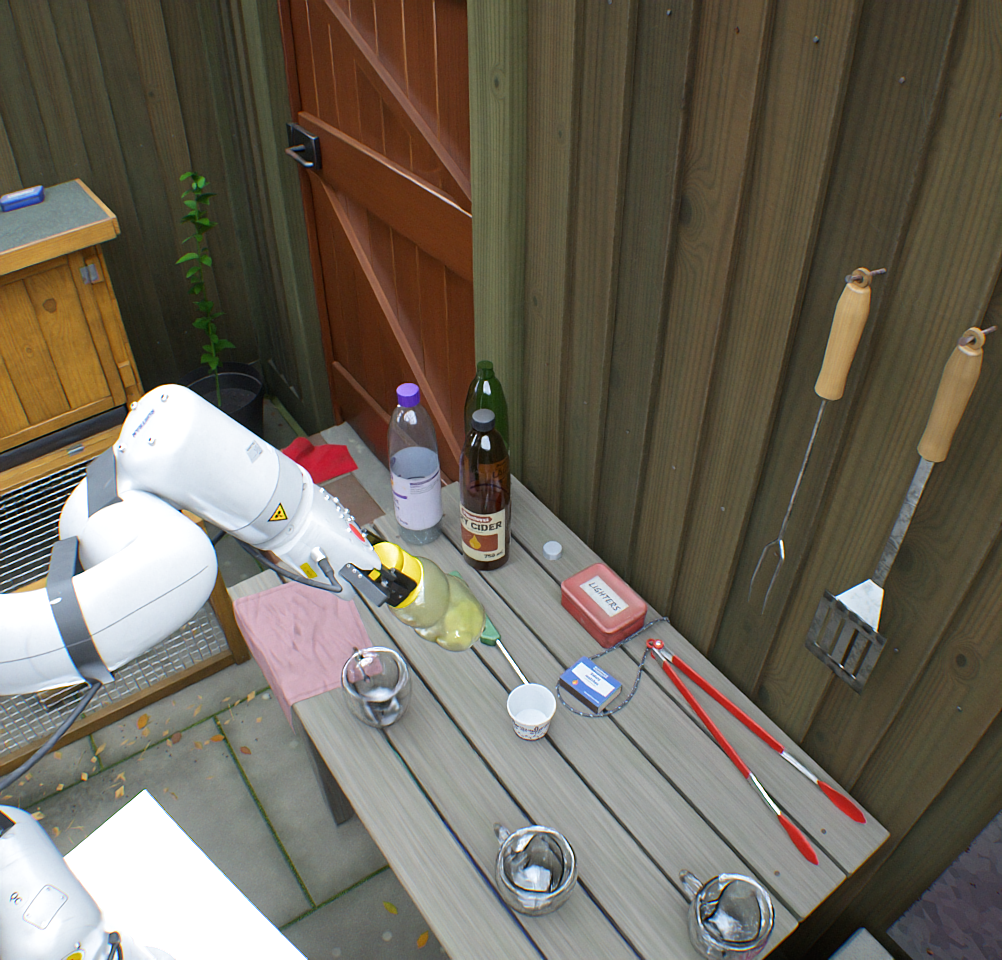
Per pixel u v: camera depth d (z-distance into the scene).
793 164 0.783
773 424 0.962
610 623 1.197
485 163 1.204
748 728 1.106
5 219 1.793
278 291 2.433
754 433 0.979
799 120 0.755
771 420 0.954
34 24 1.858
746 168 0.834
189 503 0.575
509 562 1.346
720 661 1.232
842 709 1.028
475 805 1.026
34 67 1.918
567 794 1.038
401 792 1.039
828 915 1.208
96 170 2.164
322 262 2.185
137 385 1.965
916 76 0.634
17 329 1.688
